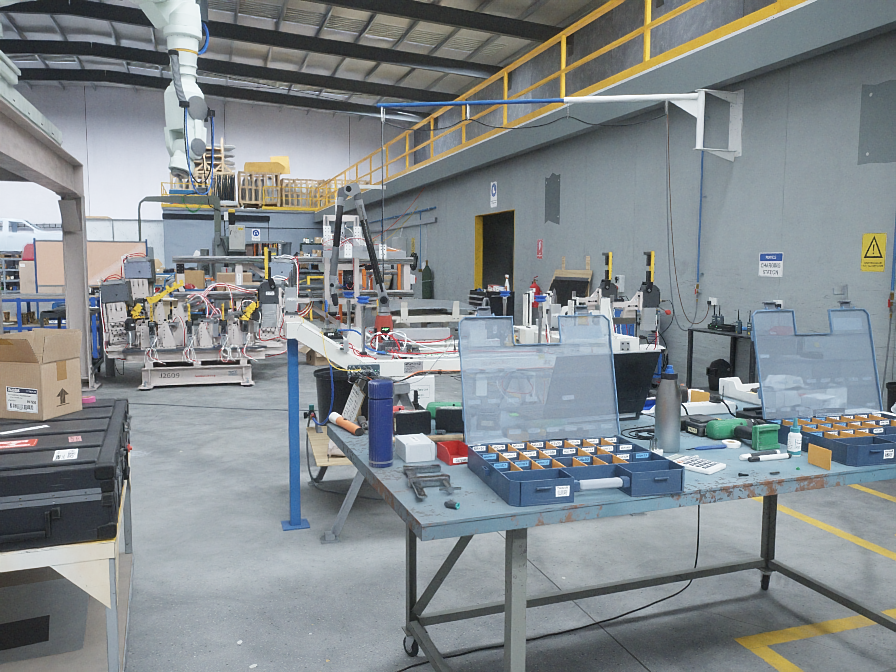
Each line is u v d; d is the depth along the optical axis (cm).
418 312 1042.6
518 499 169.3
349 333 443.9
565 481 171.9
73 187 798.3
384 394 199.3
